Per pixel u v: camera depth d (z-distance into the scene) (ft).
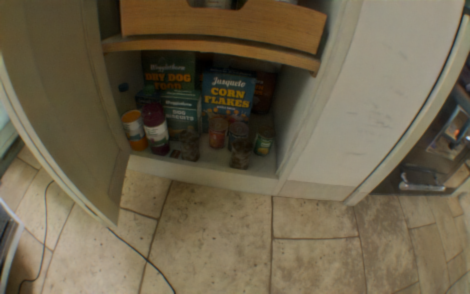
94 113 1.175
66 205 1.641
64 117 0.770
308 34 1.082
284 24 1.058
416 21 0.638
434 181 1.777
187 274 1.492
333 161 1.768
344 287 1.437
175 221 1.904
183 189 2.226
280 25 1.068
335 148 1.635
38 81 0.475
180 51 1.915
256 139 2.297
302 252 1.793
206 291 1.390
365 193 2.047
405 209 2.268
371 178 1.827
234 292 1.417
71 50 0.730
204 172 2.093
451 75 0.720
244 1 1.067
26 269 0.748
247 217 2.073
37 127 0.507
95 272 1.216
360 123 1.387
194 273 1.513
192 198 2.156
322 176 1.964
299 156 1.778
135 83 2.179
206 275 1.518
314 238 1.933
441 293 0.874
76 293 0.936
